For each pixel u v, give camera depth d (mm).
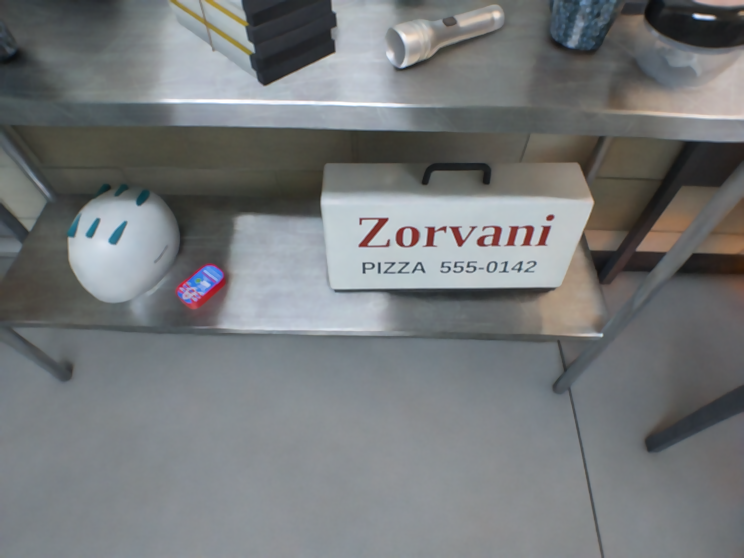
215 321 987
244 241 1113
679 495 1098
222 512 1065
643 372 1283
